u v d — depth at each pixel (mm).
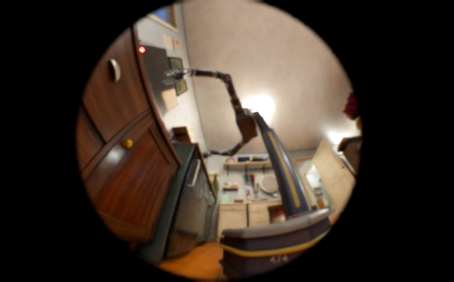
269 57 1414
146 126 348
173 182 536
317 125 2163
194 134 2087
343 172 1142
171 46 957
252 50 1383
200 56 1541
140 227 216
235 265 154
